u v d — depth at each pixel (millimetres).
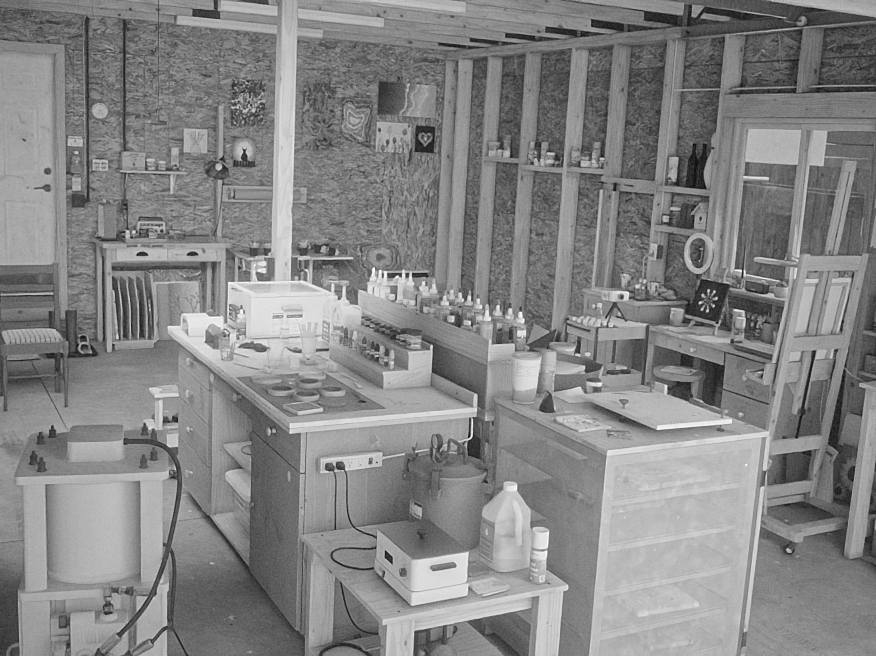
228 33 8855
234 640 3731
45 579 2964
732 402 5833
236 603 4025
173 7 7825
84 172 8517
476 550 3410
